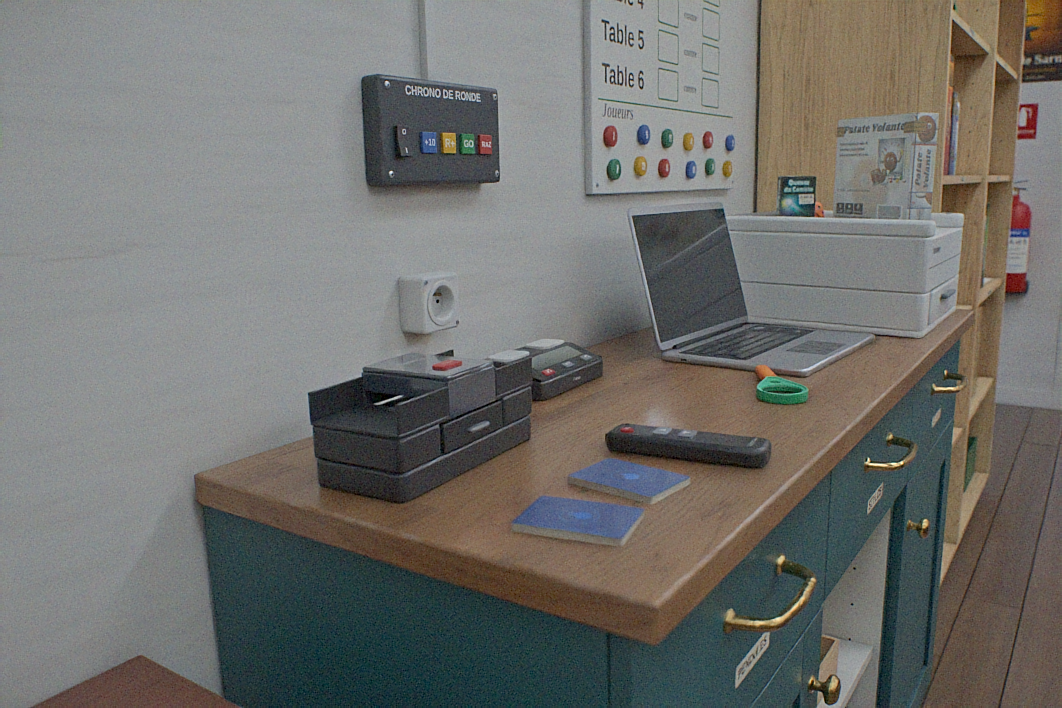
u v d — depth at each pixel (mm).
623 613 544
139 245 743
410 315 1016
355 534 678
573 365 1104
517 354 1089
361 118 944
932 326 1448
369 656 709
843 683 1297
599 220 1394
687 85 1587
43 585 699
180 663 816
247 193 830
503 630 617
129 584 764
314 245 906
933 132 1422
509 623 612
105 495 738
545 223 1265
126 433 749
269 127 844
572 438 882
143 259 747
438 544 630
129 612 767
